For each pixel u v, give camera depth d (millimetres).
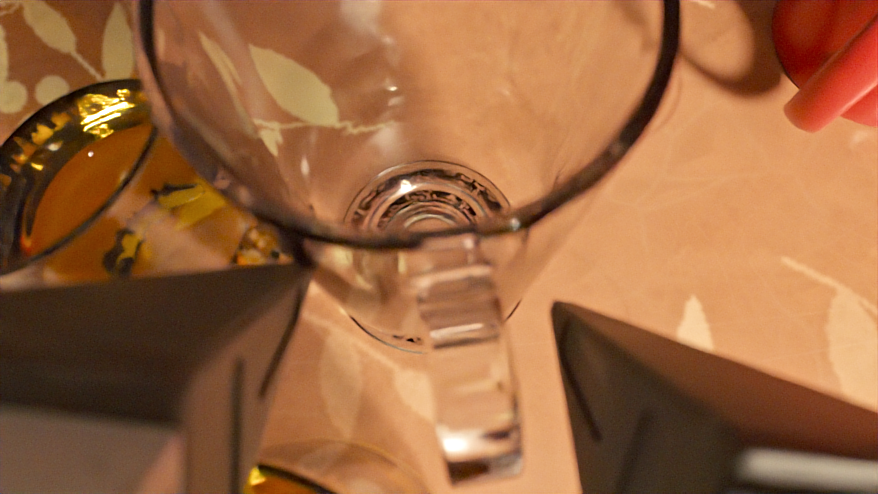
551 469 183
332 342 196
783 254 204
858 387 190
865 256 204
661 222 208
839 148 217
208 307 61
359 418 188
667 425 58
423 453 185
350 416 189
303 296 95
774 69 228
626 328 87
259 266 92
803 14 210
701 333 196
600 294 200
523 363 193
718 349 194
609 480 69
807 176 214
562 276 203
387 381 192
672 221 208
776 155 216
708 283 201
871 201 210
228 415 59
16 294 55
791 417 54
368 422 188
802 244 206
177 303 61
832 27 199
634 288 201
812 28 207
